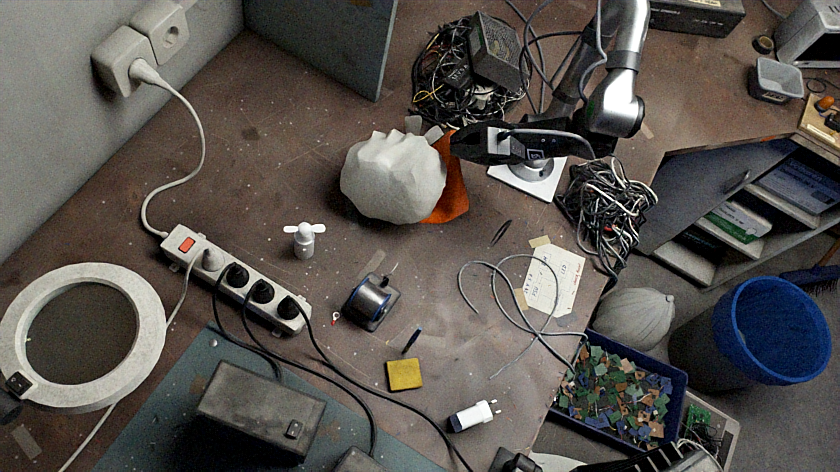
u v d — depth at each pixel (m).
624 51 0.874
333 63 1.262
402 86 1.330
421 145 1.100
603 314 2.044
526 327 1.150
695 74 1.506
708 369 1.952
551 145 0.982
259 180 1.176
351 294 1.063
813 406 2.175
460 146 1.062
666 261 2.240
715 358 1.894
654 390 1.863
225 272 0.962
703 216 2.013
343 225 1.169
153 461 0.945
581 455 1.786
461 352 1.108
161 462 0.947
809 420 2.150
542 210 1.264
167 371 1.004
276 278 1.102
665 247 2.255
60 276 0.716
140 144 1.162
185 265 1.055
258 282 0.968
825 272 2.289
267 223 1.143
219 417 0.823
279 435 0.828
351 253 1.148
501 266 1.194
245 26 1.329
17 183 0.960
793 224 1.909
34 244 1.050
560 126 0.972
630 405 1.842
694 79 1.498
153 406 0.977
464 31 1.359
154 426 0.966
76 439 0.940
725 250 2.274
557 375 1.123
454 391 1.076
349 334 1.084
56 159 1.012
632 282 2.250
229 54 1.283
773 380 1.753
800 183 1.707
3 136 0.881
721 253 2.290
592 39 1.002
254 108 1.240
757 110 1.494
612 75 0.885
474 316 1.141
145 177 1.137
